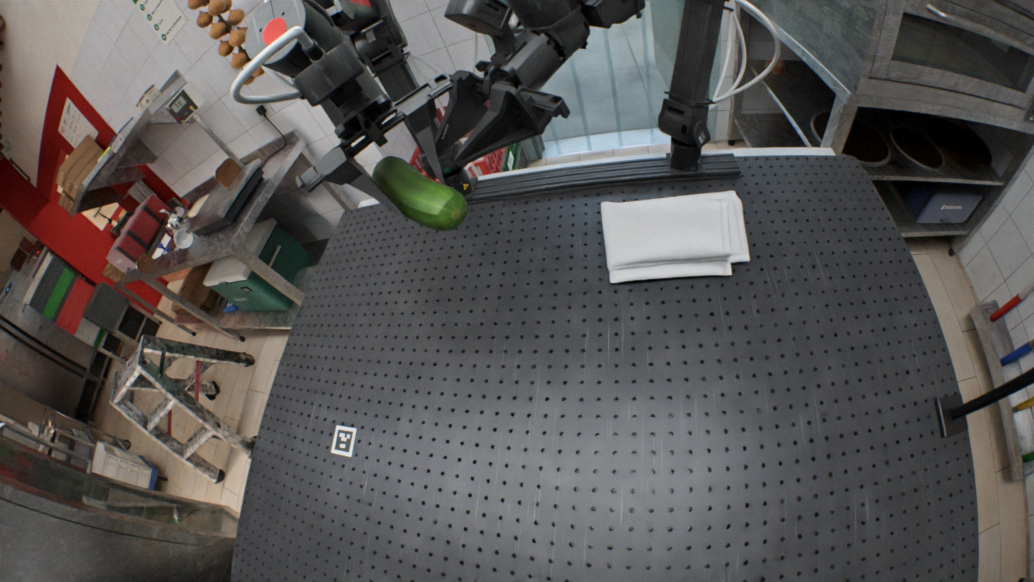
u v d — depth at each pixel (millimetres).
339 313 717
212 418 1302
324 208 1667
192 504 972
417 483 479
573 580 357
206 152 1301
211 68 921
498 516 427
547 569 373
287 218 1751
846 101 616
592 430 461
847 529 278
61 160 1210
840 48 565
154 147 1224
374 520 459
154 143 1201
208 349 1536
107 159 1076
